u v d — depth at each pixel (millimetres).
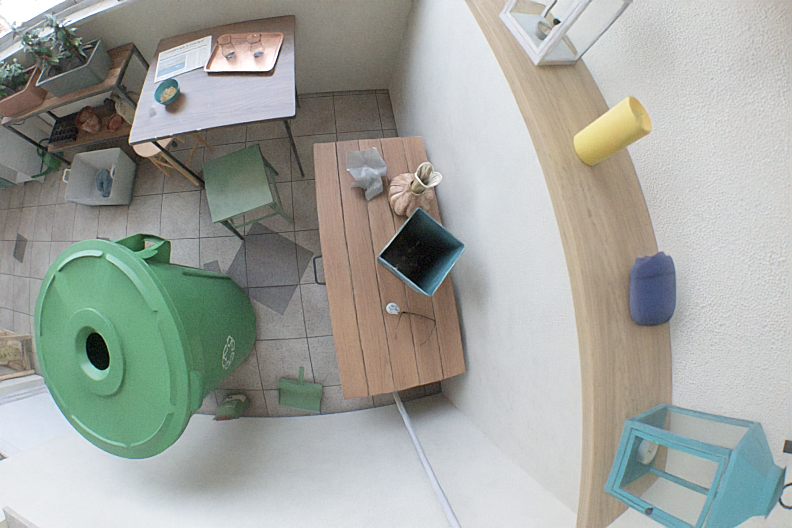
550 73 349
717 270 169
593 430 172
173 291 627
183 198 1434
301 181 1579
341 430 951
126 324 480
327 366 1227
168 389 443
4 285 850
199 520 304
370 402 1175
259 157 1159
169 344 490
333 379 1204
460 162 961
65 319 426
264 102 922
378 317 944
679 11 186
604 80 352
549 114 315
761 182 117
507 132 669
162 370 460
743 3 96
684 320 205
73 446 362
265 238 1434
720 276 164
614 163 307
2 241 959
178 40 993
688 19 178
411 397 1207
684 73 207
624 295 237
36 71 707
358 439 866
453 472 568
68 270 482
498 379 709
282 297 1333
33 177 1054
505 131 677
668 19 207
